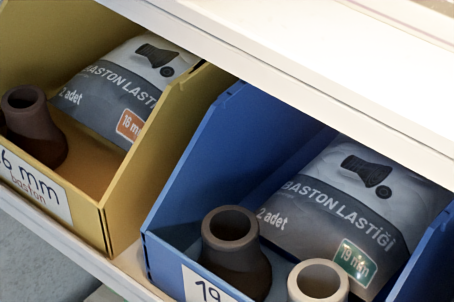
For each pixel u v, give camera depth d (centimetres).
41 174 51.3
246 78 32.9
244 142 51.1
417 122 28.5
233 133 49.8
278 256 51.0
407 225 48.3
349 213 48.3
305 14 33.5
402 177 50.0
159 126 49.2
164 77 56.1
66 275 88.4
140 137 48.6
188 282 47.3
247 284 47.6
